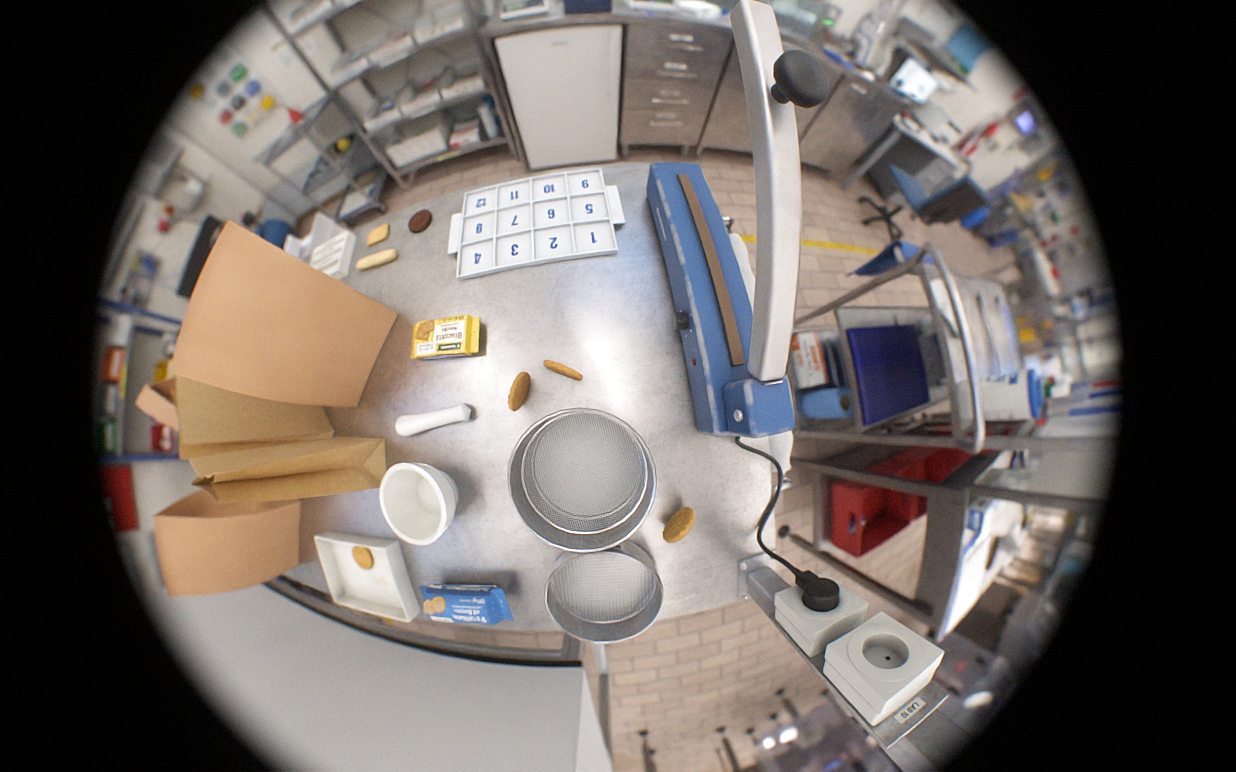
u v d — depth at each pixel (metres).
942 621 0.226
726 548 0.318
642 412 0.343
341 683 0.198
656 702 0.946
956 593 0.228
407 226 0.384
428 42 0.507
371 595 0.289
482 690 0.296
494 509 0.323
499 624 0.297
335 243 0.359
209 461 0.106
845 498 0.760
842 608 0.149
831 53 0.512
